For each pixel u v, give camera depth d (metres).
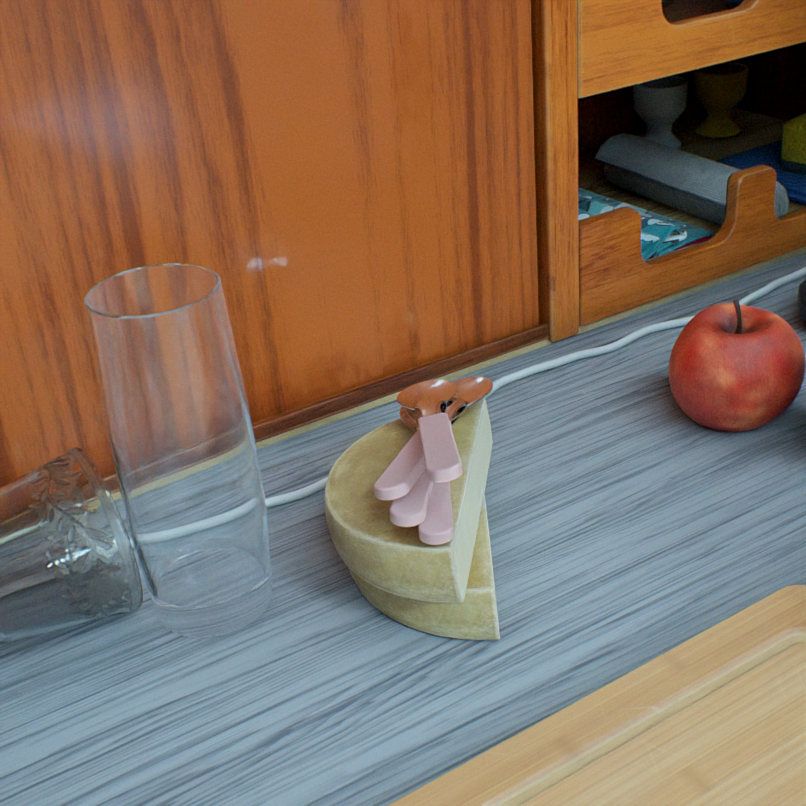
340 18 0.600
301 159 0.619
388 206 0.659
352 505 0.514
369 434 0.574
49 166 0.552
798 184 0.939
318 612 0.536
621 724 0.430
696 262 0.798
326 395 0.687
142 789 0.450
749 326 0.640
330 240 0.648
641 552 0.556
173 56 0.562
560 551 0.562
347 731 0.468
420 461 0.490
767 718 0.427
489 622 0.500
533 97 0.689
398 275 0.681
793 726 0.422
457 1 0.632
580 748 0.421
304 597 0.546
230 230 0.613
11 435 0.593
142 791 0.449
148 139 0.572
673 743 0.420
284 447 0.669
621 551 0.558
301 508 0.612
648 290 0.784
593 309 0.764
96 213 0.572
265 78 0.591
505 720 0.467
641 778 0.407
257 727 0.474
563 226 0.722
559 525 0.581
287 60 0.594
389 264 0.674
